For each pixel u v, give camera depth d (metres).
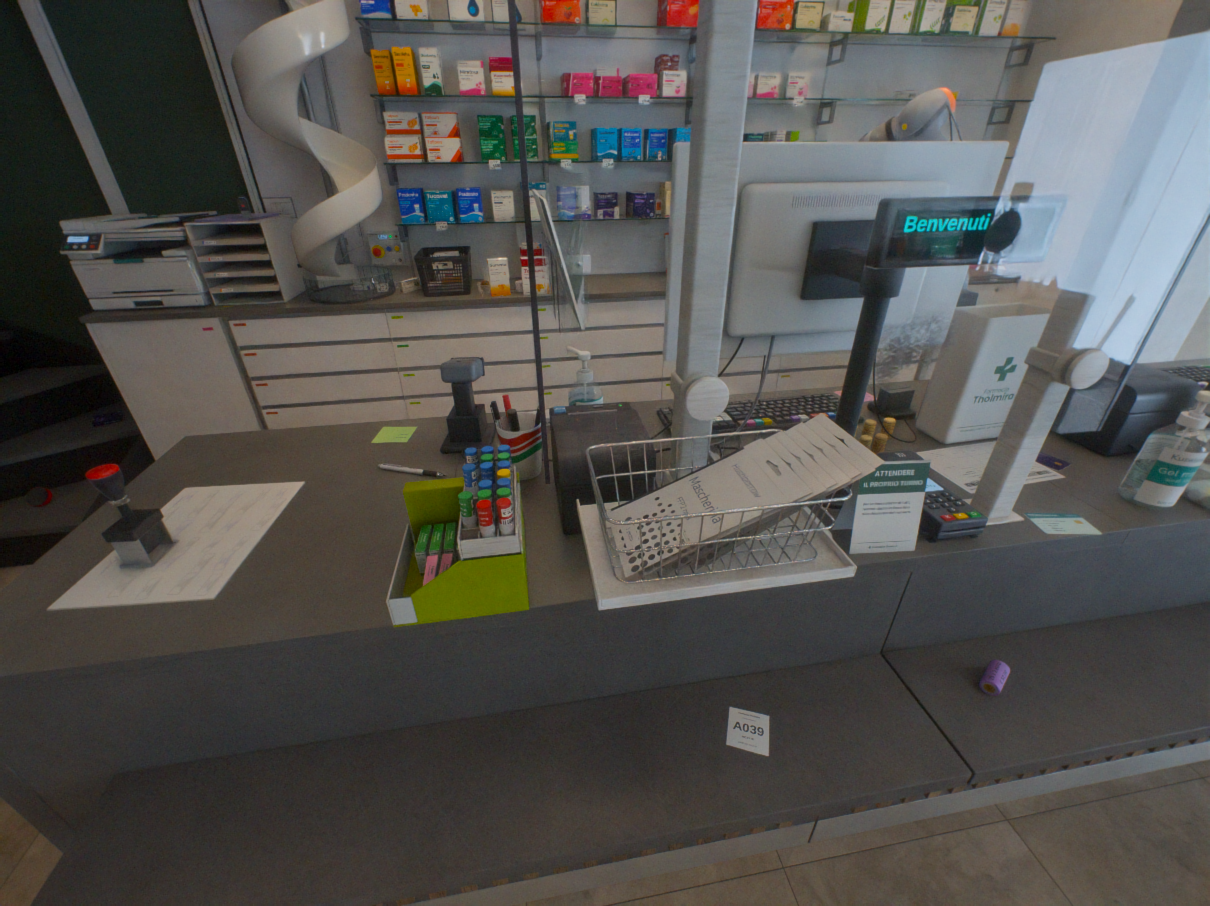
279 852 0.618
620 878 1.111
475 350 2.387
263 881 0.592
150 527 0.748
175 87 2.143
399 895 0.594
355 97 2.233
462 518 0.621
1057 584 0.849
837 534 0.803
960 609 0.839
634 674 0.782
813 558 0.546
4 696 0.608
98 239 2.002
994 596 0.837
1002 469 0.788
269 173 2.314
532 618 0.687
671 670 0.792
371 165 2.229
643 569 0.507
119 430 2.404
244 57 1.761
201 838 0.631
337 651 0.660
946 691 0.797
